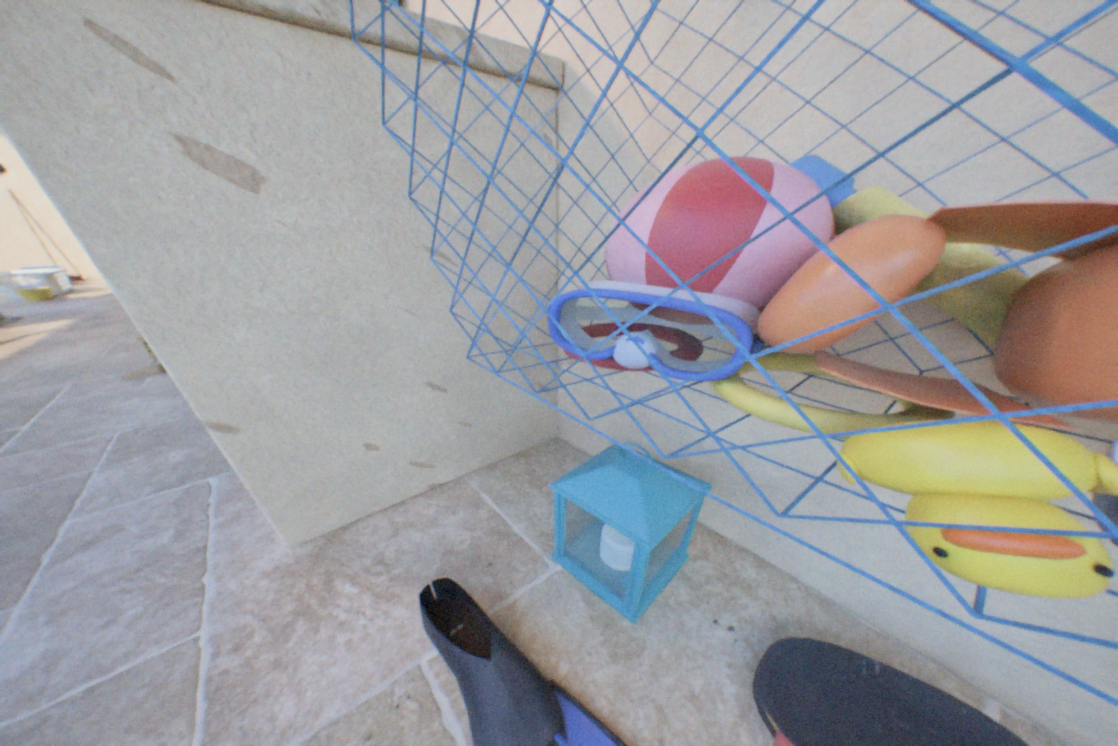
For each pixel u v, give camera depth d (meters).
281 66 0.361
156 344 0.393
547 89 0.528
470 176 0.514
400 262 0.507
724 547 0.580
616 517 0.415
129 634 0.470
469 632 0.459
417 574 0.544
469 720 0.376
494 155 0.522
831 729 0.344
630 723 0.376
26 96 0.287
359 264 0.477
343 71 0.390
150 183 0.343
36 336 1.927
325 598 0.511
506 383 0.722
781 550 0.528
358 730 0.375
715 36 0.369
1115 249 0.157
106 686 0.416
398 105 0.431
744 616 0.477
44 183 0.308
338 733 0.373
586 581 0.518
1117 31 0.218
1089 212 0.147
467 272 0.573
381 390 0.570
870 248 0.175
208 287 0.398
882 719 0.344
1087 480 0.117
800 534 0.496
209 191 0.368
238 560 0.574
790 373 0.431
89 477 0.781
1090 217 0.151
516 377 0.732
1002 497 0.120
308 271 0.447
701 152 0.419
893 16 0.279
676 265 0.267
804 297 0.192
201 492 0.728
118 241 0.346
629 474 0.438
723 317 0.232
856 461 0.155
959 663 0.404
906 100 0.289
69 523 0.656
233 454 0.483
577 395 0.781
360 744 0.364
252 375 0.458
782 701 0.373
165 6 0.307
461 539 0.605
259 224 0.401
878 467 0.145
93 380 1.314
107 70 0.304
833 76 0.315
